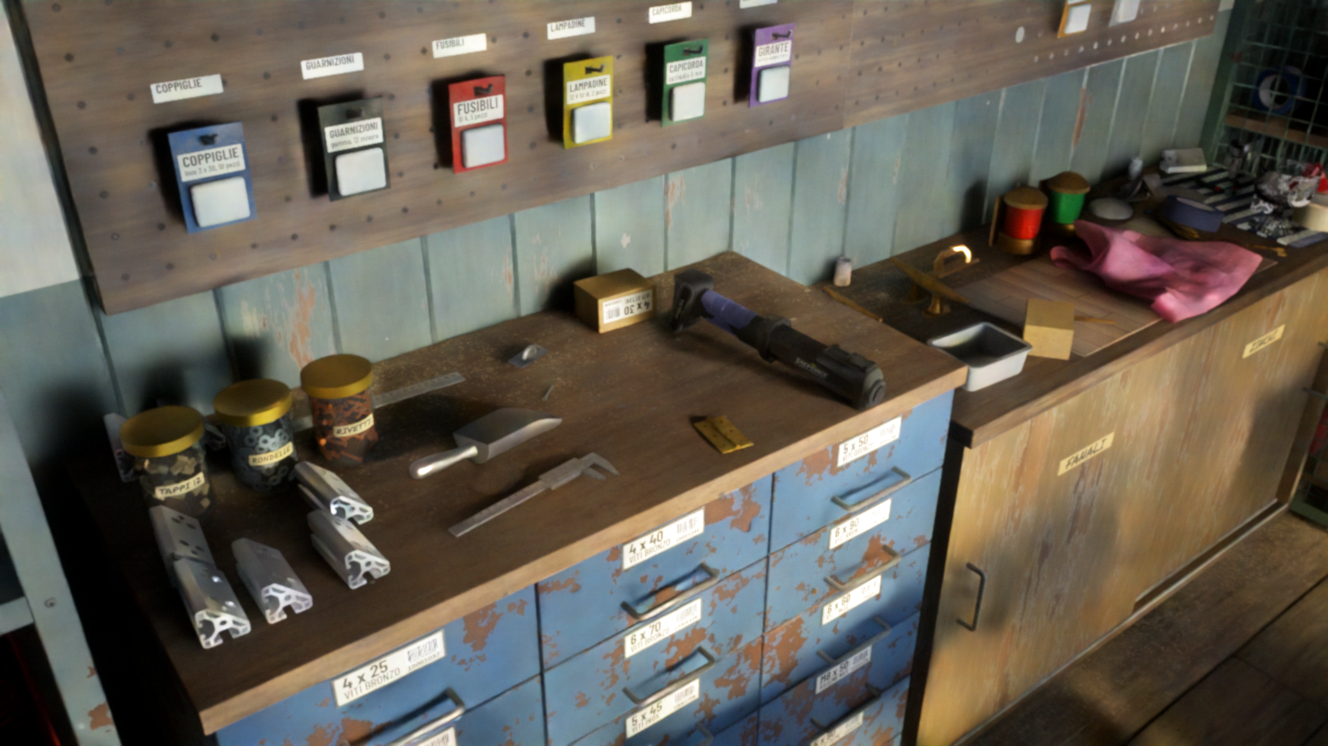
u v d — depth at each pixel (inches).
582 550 48.39
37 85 46.46
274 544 47.72
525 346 63.44
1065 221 89.58
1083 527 81.65
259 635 42.87
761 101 67.79
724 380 60.19
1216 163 109.74
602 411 57.34
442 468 51.27
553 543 47.89
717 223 73.85
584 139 60.79
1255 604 102.38
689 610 55.46
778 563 58.76
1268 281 82.99
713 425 55.92
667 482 51.88
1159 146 105.65
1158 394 80.49
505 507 49.79
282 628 43.22
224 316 55.54
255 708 40.89
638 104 64.40
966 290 81.08
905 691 73.87
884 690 72.07
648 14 62.33
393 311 61.29
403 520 49.24
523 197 62.06
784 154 75.15
